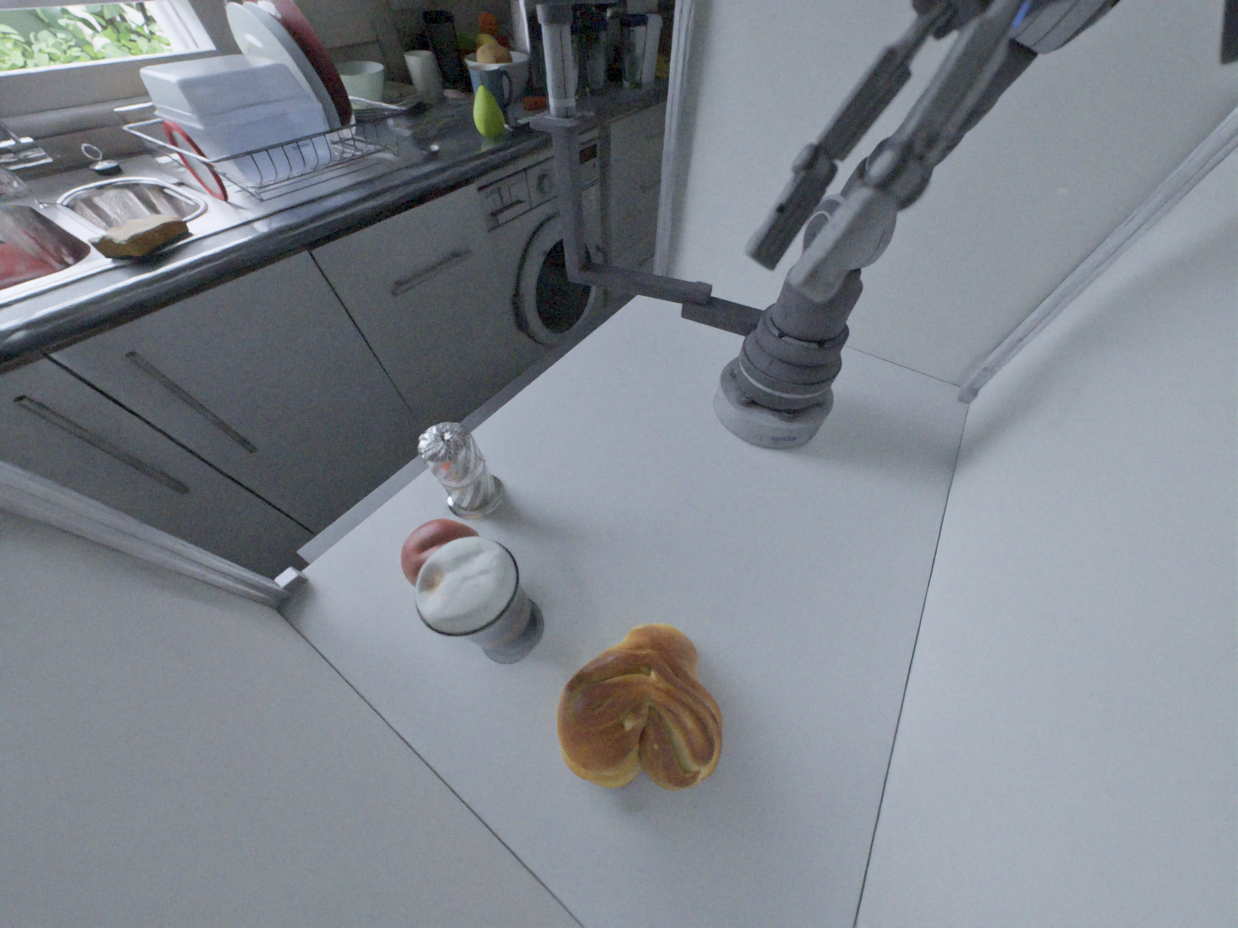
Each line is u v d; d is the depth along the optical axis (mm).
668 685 342
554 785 338
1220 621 191
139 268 600
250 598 389
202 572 342
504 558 286
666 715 332
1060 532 310
